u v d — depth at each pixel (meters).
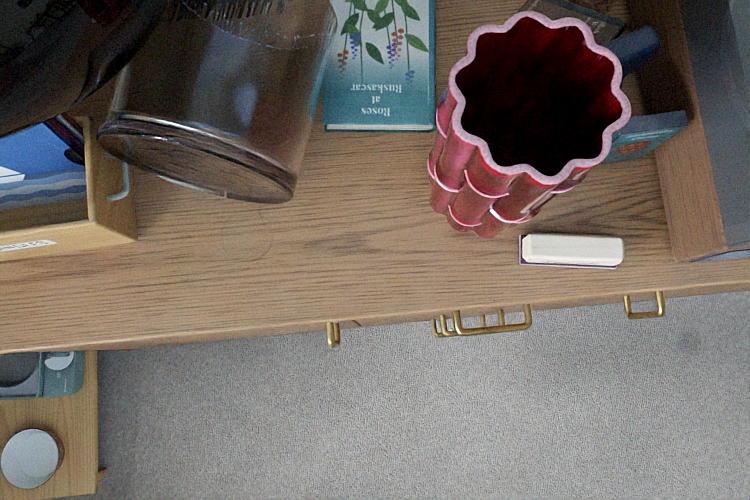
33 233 0.572
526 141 0.630
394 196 0.677
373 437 1.324
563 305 1.019
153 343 0.957
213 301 0.658
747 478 1.303
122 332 0.653
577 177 0.454
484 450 1.317
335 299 0.658
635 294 0.834
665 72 0.628
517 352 1.353
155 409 1.337
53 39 0.363
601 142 0.429
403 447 1.319
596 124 0.477
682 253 0.628
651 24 0.648
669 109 0.627
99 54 0.402
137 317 0.656
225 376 1.349
